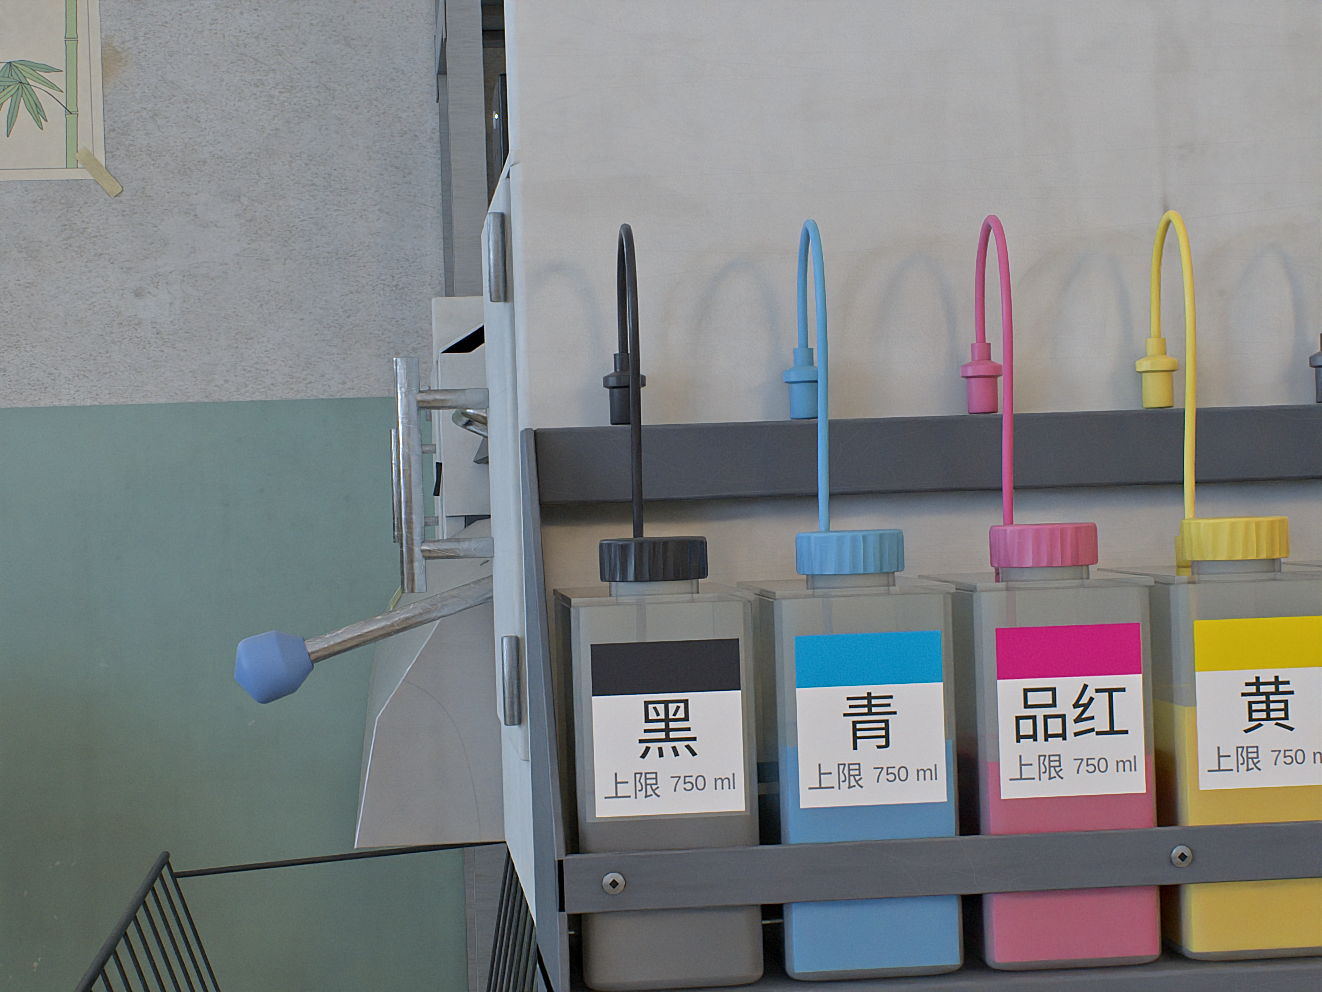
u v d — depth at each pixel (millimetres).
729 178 1064
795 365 1051
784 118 1066
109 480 3300
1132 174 1081
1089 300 1079
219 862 3313
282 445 3322
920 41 1072
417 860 3338
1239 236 1085
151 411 3306
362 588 3332
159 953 3305
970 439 1047
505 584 1136
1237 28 1085
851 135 1069
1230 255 1085
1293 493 1087
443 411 2482
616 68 1059
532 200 1055
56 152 3296
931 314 1072
